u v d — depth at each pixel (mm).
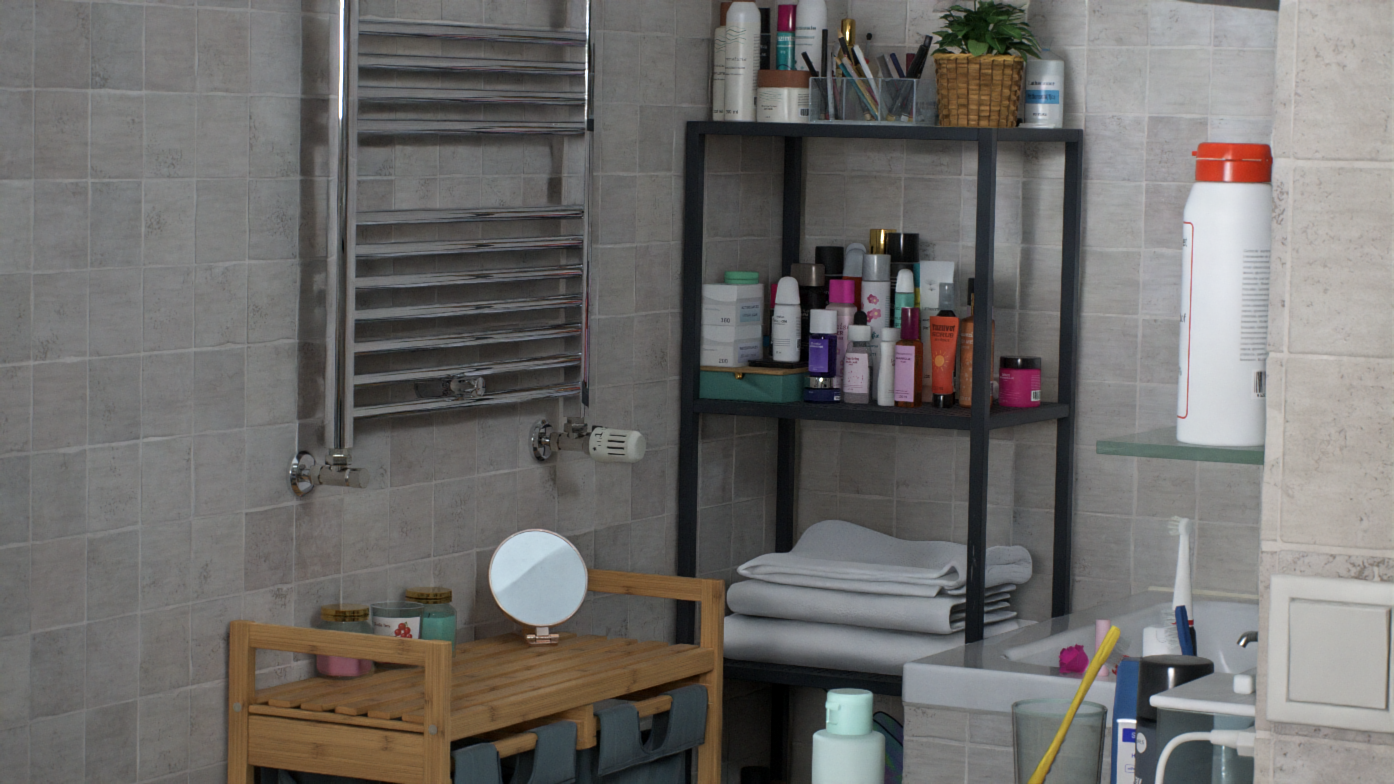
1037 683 4769
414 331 4901
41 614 4217
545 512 5238
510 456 5141
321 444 4714
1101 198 5678
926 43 5391
